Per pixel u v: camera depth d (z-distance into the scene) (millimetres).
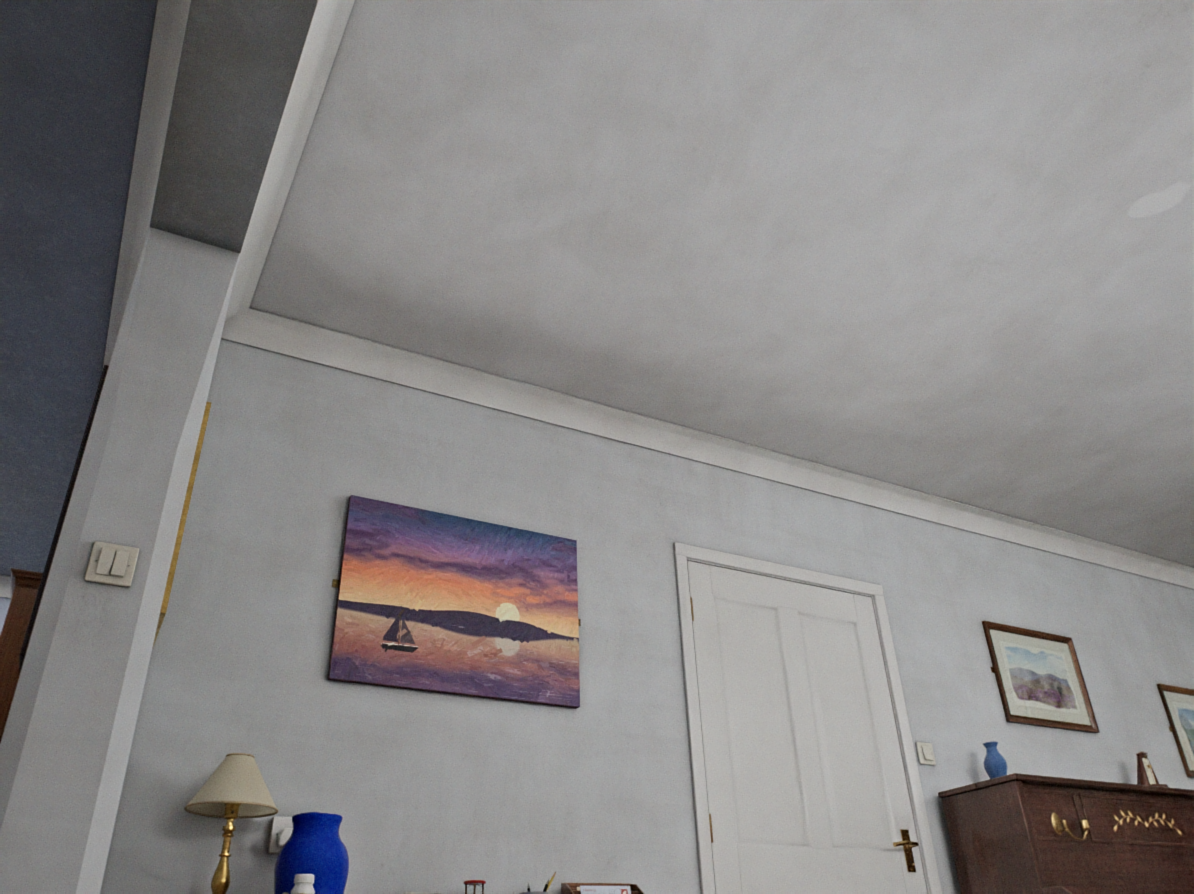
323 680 2687
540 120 2440
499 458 3365
